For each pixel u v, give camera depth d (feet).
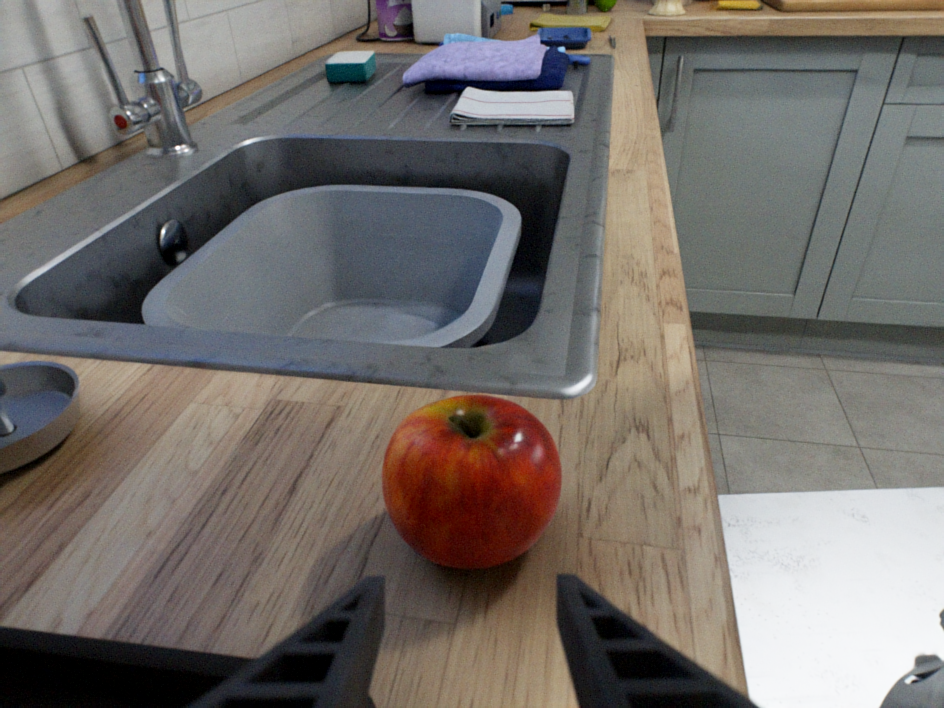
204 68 2.967
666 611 0.789
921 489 1.739
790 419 5.614
